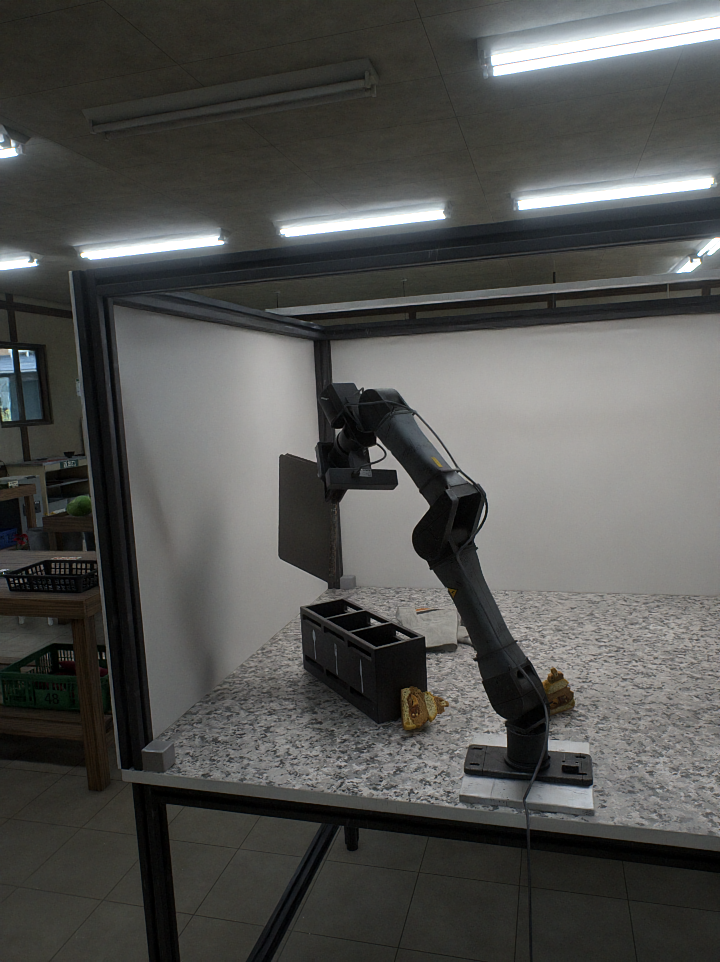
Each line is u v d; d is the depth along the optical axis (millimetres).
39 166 3600
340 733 1233
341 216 4842
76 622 2605
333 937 1900
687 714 1238
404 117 3202
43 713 2915
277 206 4572
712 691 1324
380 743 1191
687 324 1832
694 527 1893
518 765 1045
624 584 1962
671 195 4796
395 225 5252
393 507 2114
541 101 3101
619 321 1875
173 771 1134
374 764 1124
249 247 5751
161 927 1183
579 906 1967
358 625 1458
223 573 1505
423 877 2117
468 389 2007
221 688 1453
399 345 2044
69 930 1974
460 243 902
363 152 3637
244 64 2621
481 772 1051
